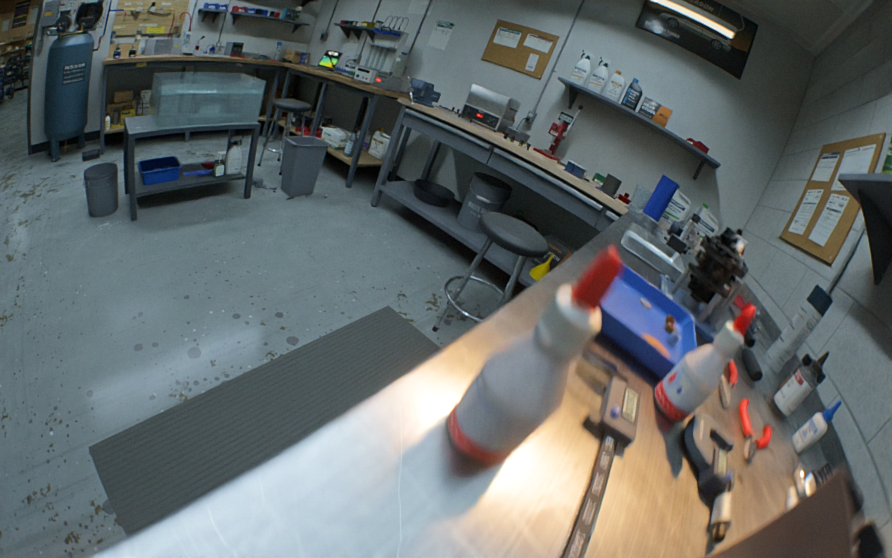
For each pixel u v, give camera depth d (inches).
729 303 18.63
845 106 20.96
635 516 6.52
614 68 72.53
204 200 75.82
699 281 19.60
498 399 5.97
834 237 22.58
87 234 48.47
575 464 7.60
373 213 101.64
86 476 20.75
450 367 9.15
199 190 78.85
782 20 32.72
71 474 19.45
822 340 19.98
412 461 6.48
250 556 3.76
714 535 5.76
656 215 66.54
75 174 61.27
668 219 71.51
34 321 28.78
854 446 9.18
